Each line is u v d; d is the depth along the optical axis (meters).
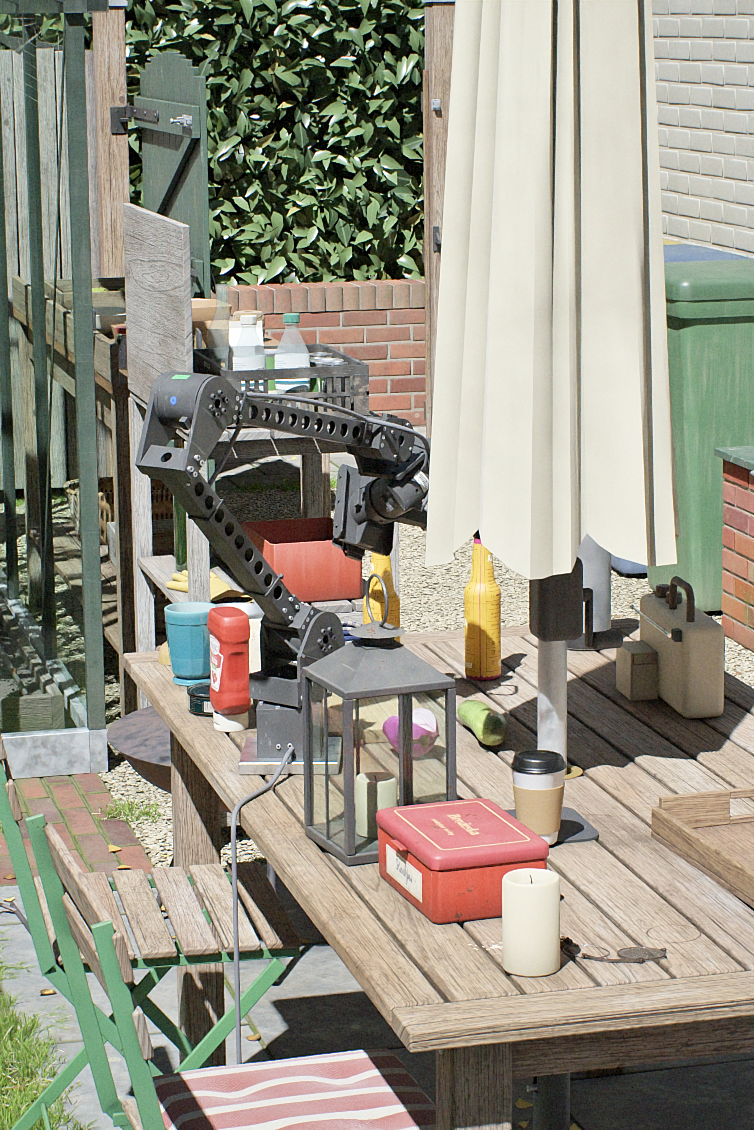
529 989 2.822
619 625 4.470
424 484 3.791
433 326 10.068
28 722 6.450
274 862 3.289
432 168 9.951
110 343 6.385
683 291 7.657
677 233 9.288
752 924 3.011
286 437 5.650
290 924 3.890
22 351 8.021
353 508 3.836
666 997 2.793
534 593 3.560
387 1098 3.143
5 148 9.649
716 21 8.830
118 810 6.043
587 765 3.651
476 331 3.421
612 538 3.427
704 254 8.317
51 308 7.280
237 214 11.715
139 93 11.376
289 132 11.702
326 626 3.648
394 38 11.536
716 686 3.867
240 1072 3.234
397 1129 3.070
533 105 3.324
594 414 3.403
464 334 3.439
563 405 3.377
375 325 11.455
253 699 3.980
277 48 11.494
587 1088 4.488
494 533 3.435
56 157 9.700
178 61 8.882
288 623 3.623
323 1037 4.730
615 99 3.352
